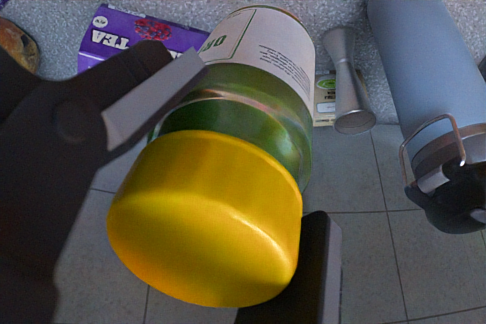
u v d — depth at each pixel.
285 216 0.062
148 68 0.068
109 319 0.285
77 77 0.051
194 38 0.417
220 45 0.108
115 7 0.401
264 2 0.414
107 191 0.391
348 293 0.363
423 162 0.243
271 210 0.060
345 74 0.397
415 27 0.320
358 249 0.412
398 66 0.309
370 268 0.393
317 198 0.459
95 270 0.316
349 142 0.542
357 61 0.485
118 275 0.319
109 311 0.290
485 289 0.386
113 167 0.418
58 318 0.273
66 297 0.288
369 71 0.499
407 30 0.323
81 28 0.422
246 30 0.118
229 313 0.320
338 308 0.060
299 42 0.127
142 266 0.062
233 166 0.063
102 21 0.378
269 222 0.057
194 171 0.060
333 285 0.064
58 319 0.273
